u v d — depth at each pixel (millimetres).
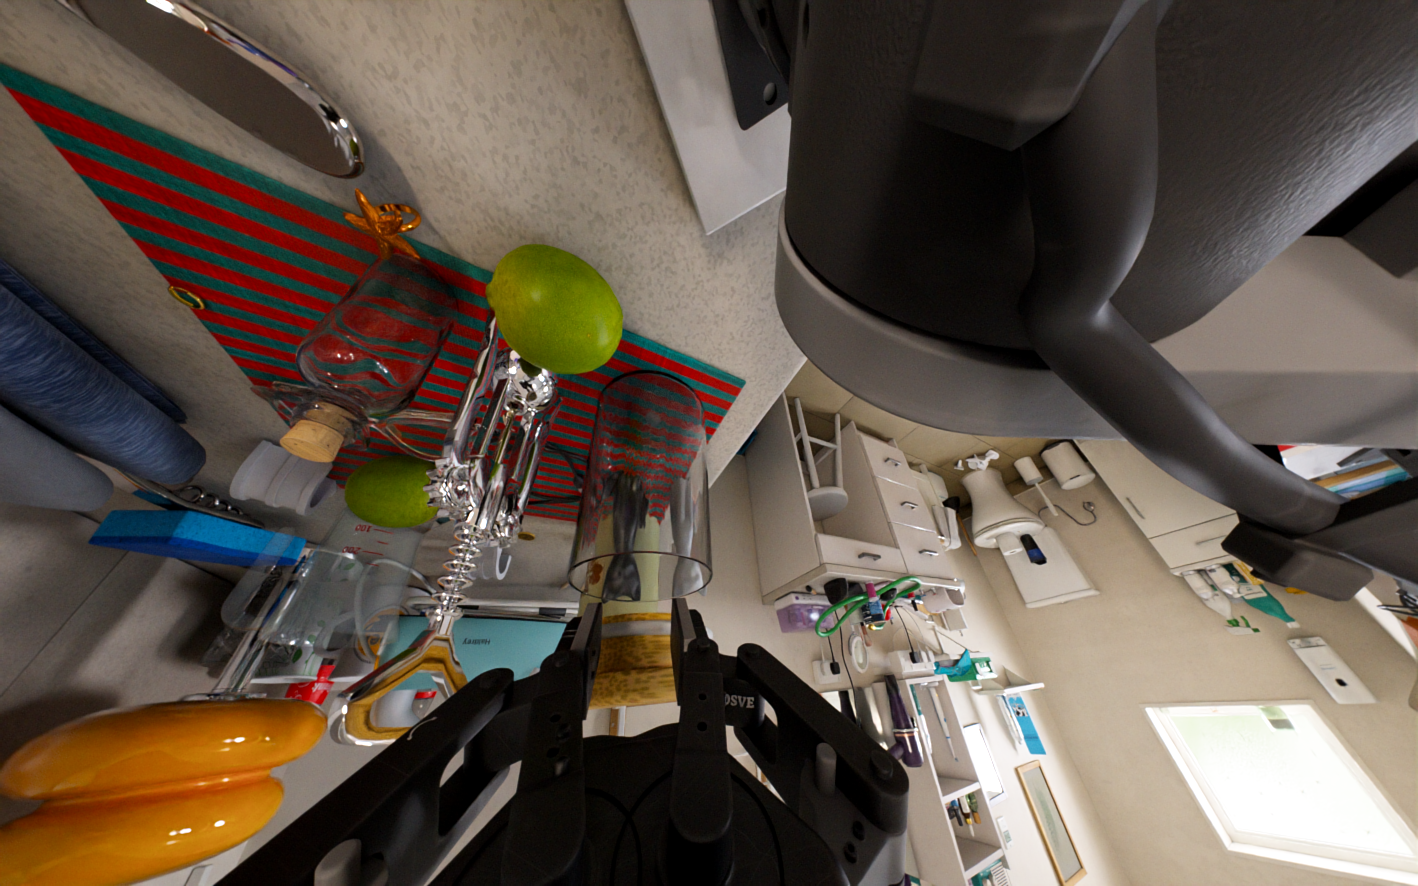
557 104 135
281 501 268
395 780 63
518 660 443
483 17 116
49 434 194
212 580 451
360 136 137
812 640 1466
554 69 127
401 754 68
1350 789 1412
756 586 1448
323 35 116
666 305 206
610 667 150
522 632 453
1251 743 1622
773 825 61
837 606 1183
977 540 2199
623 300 201
